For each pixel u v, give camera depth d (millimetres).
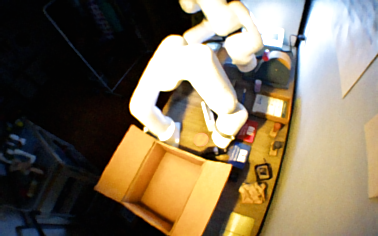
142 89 504
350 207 131
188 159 608
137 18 1937
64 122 2406
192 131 711
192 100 800
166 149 635
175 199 574
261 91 733
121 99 2273
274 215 424
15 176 867
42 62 3435
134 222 1126
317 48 440
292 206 318
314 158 295
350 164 161
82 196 1427
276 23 793
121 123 2029
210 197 411
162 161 667
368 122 141
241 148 600
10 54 2634
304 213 244
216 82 324
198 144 664
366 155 133
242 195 504
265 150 592
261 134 628
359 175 136
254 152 599
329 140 247
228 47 450
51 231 762
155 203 582
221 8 387
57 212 930
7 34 2413
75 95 2734
